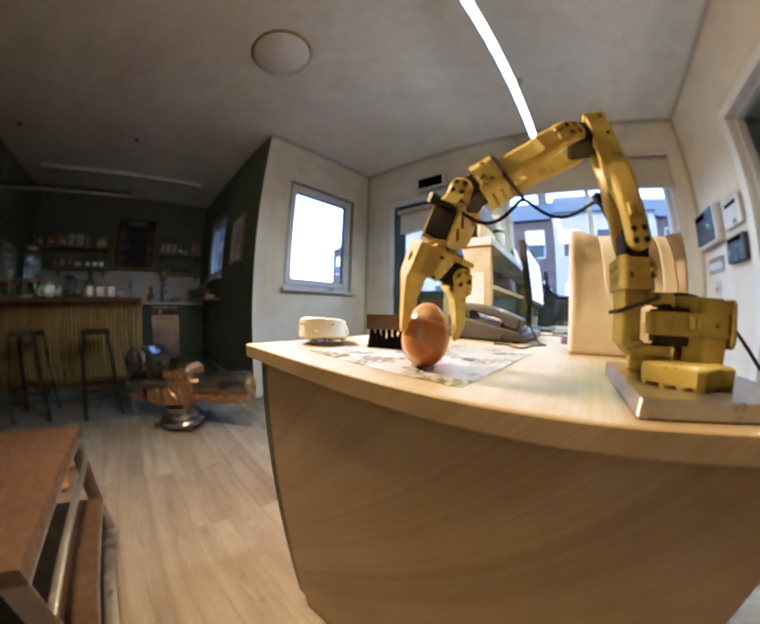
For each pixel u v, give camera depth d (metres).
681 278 0.248
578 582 0.110
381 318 0.446
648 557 0.079
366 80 1.473
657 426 0.095
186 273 3.484
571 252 0.380
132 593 0.274
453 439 0.201
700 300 0.111
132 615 0.214
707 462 0.065
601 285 0.354
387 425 0.247
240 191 2.582
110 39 0.480
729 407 0.065
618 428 0.112
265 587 0.477
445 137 2.205
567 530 0.129
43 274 1.713
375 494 0.259
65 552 0.152
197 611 0.319
